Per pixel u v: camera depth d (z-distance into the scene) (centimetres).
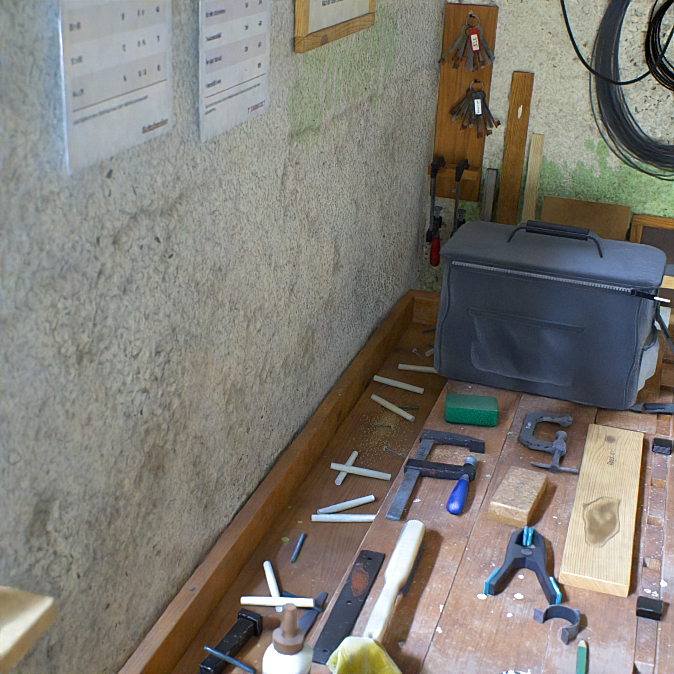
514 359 191.2
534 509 156.8
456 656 128.1
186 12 113.6
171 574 135.9
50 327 97.4
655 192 234.2
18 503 97.1
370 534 151.2
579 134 234.7
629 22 223.1
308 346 177.8
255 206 142.2
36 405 97.5
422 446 173.2
